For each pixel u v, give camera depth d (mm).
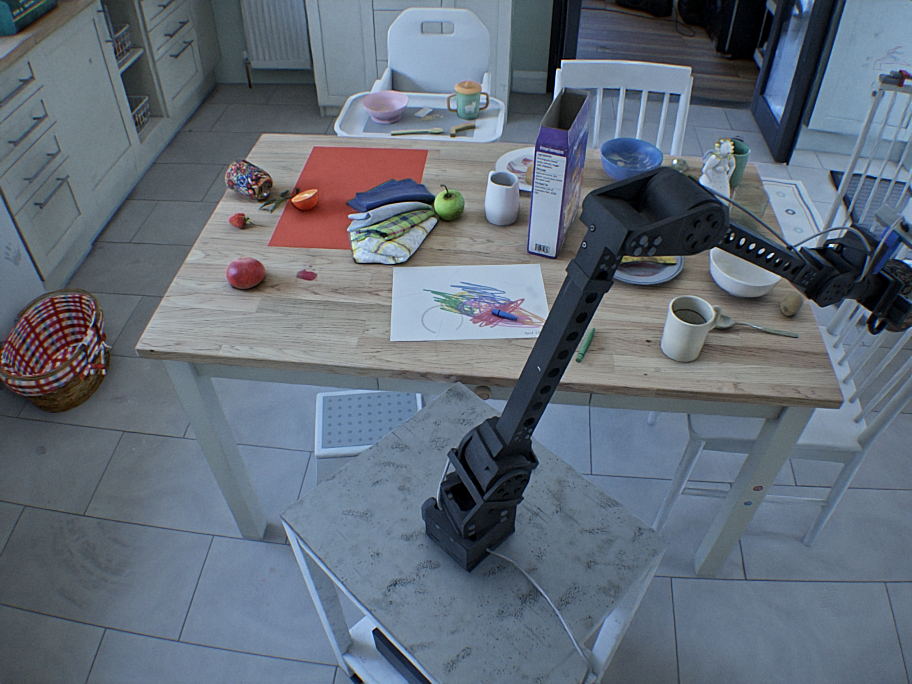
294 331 1283
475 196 1596
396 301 1341
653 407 1297
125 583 1688
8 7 1964
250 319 1304
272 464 1966
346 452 1821
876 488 1903
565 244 1472
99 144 2593
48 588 1662
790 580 1710
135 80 2981
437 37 2102
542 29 3384
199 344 1257
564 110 1403
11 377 1913
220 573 1722
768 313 1328
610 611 948
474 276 1396
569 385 1207
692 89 3714
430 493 1050
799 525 1825
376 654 1375
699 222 695
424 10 2054
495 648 881
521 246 1466
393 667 1357
